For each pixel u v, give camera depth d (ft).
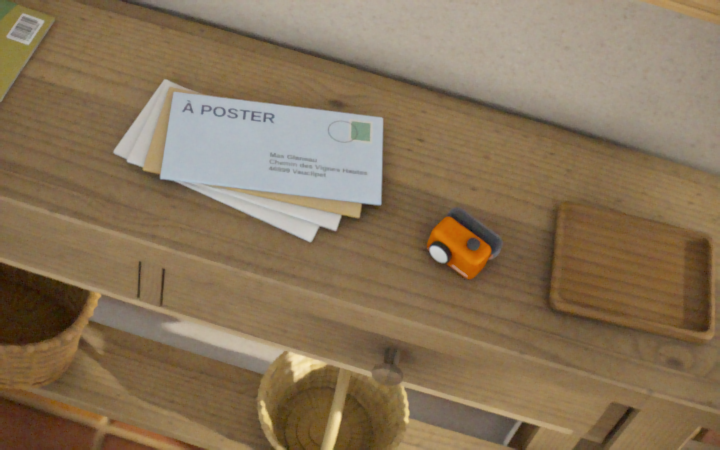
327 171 4.112
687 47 4.002
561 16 4.057
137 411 5.672
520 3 4.064
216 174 4.049
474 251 3.912
